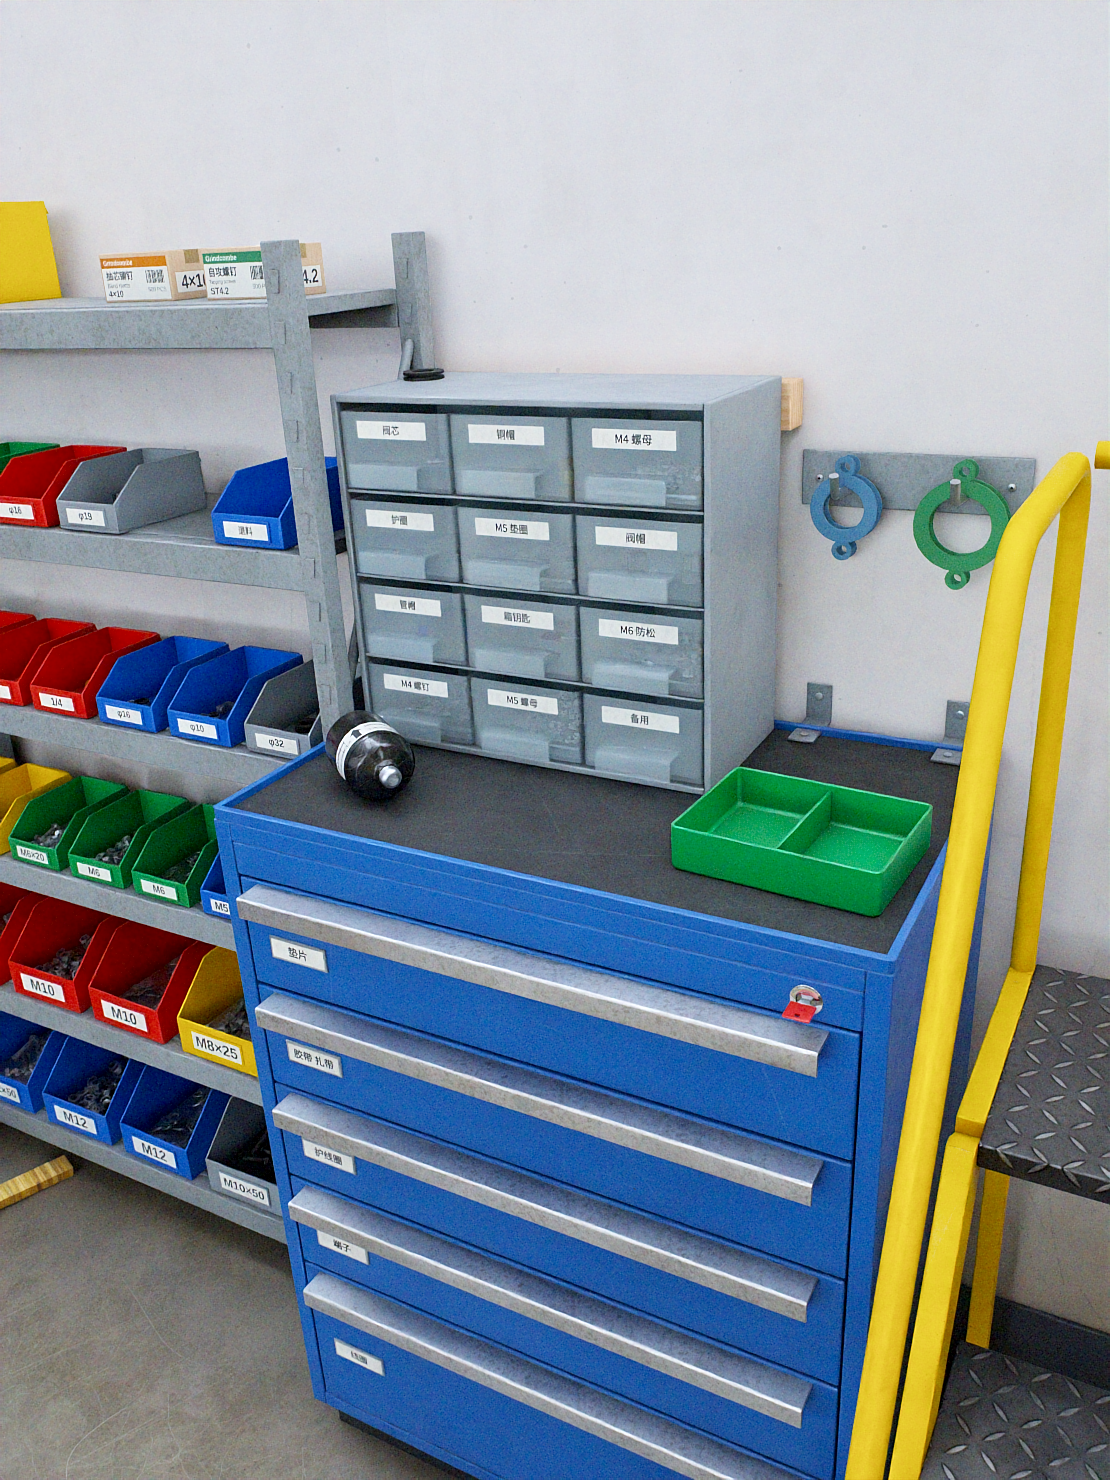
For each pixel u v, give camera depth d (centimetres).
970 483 123.4
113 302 149.1
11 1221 208.2
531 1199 125.4
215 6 150.6
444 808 130.0
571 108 134.2
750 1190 114.4
